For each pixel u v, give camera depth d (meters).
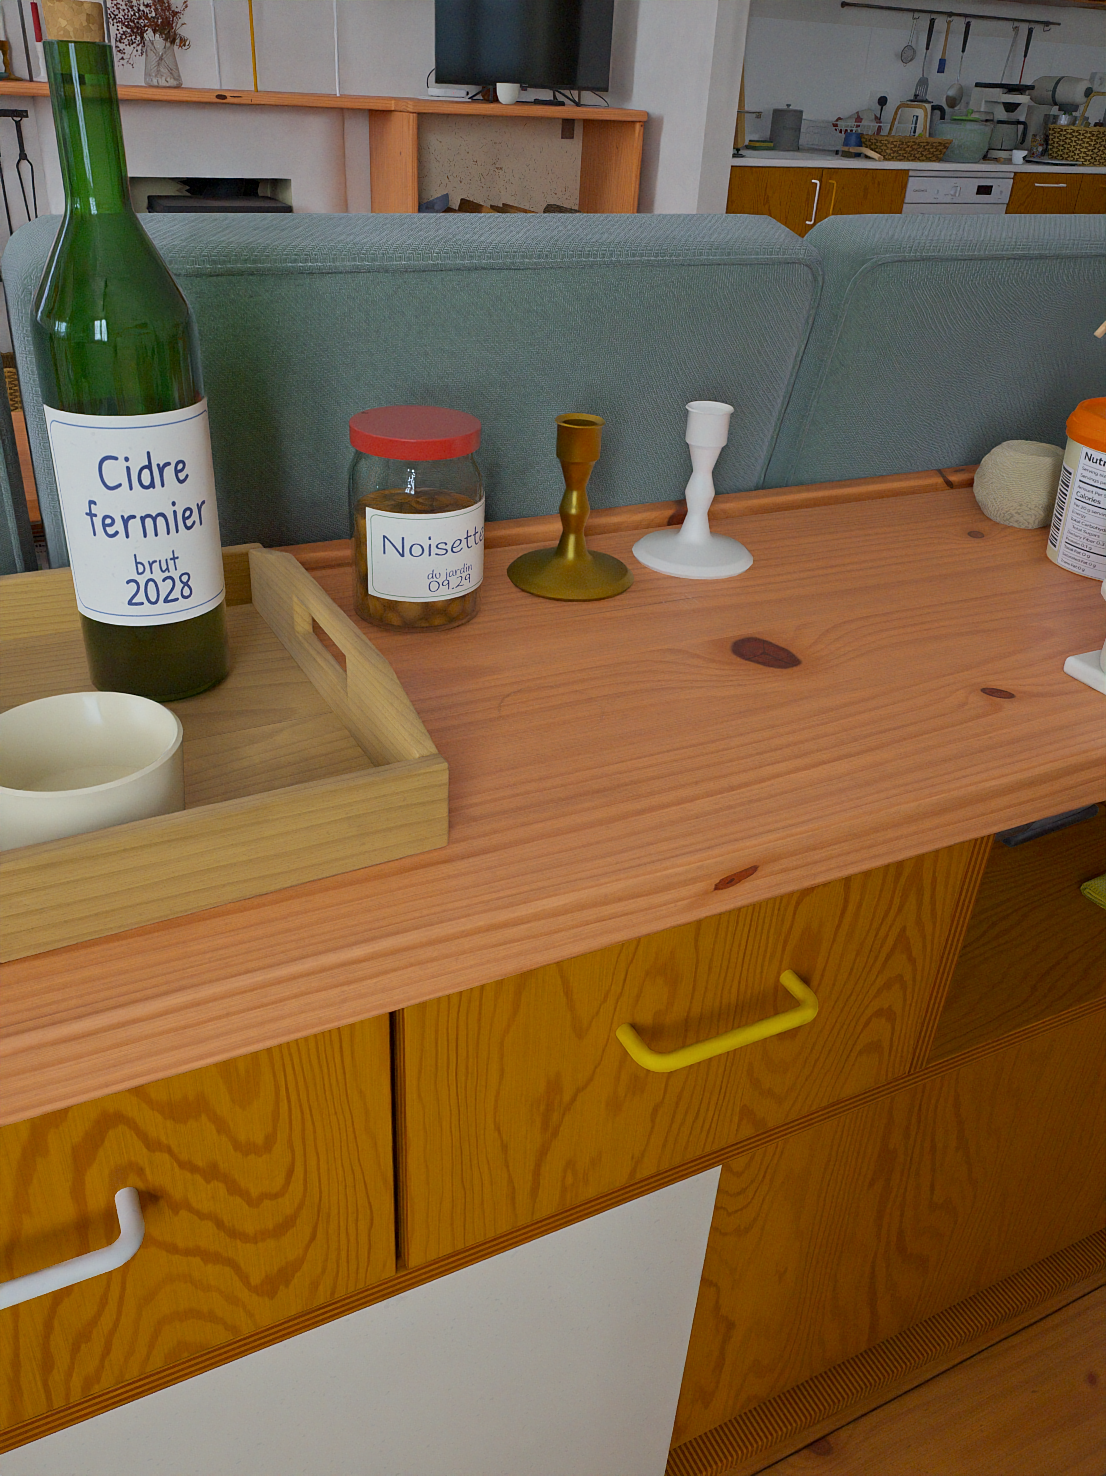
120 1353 0.570
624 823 0.543
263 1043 0.456
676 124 4.362
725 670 0.690
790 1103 0.741
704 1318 0.886
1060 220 1.047
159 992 0.430
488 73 4.271
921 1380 1.140
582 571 0.782
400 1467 0.752
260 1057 0.518
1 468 0.733
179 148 4.046
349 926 0.469
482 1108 0.605
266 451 0.786
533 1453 0.824
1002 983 0.881
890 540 0.905
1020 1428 1.104
